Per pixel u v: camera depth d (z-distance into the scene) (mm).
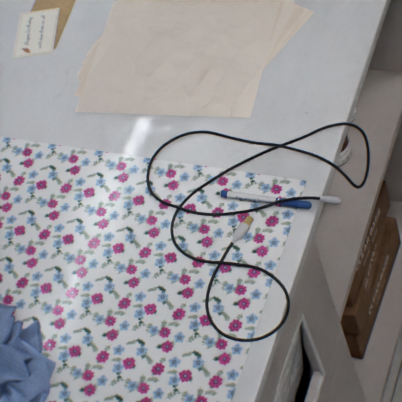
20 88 1863
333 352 1857
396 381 2397
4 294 1634
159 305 1558
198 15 1849
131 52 1839
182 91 1765
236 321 1513
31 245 1672
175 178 1675
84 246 1647
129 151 1728
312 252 1655
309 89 1708
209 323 1522
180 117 1741
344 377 1954
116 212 1667
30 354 1541
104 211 1674
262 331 1497
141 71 1810
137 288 1583
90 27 1902
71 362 1542
